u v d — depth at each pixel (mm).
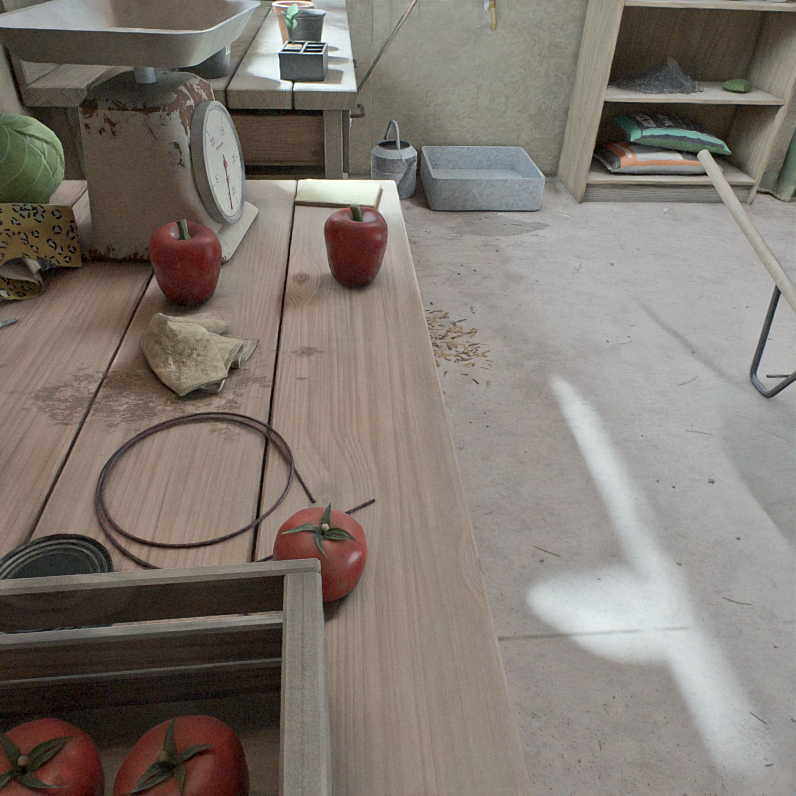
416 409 629
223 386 649
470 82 3204
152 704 383
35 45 671
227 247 868
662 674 1247
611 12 2769
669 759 1121
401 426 608
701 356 2146
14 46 676
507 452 1740
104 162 787
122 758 359
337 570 425
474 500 1596
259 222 977
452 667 418
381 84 3177
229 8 867
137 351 694
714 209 3217
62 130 1408
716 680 1240
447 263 2635
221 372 637
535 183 3021
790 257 2794
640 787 1084
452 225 2946
